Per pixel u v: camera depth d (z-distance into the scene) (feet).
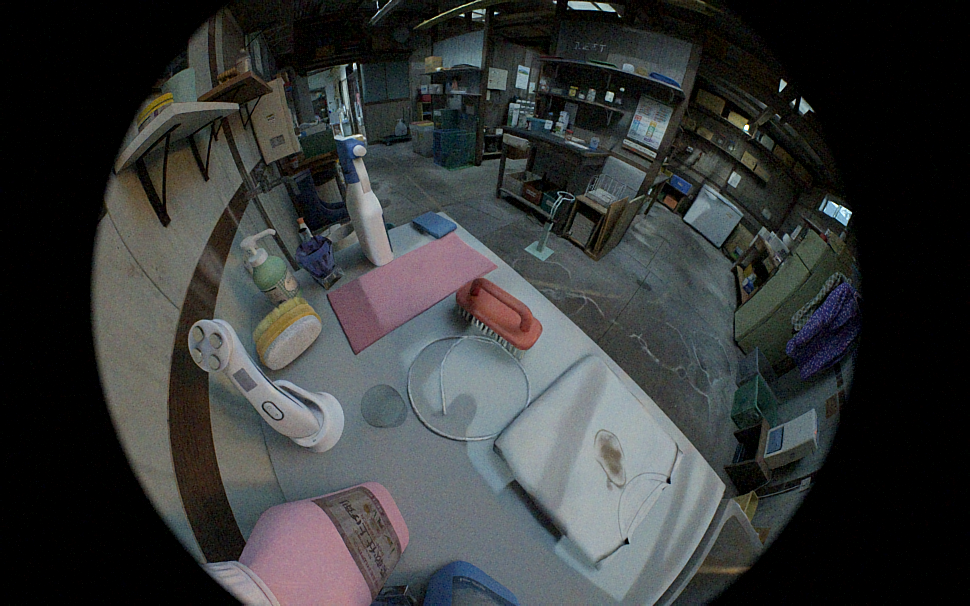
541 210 6.521
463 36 5.725
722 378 3.401
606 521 0.524
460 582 0.315
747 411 2.434
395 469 0.688
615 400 0.859
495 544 0.516
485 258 1.491
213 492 0.193
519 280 1.394
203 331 0.313
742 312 4.258
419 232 1.665
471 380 0.964
